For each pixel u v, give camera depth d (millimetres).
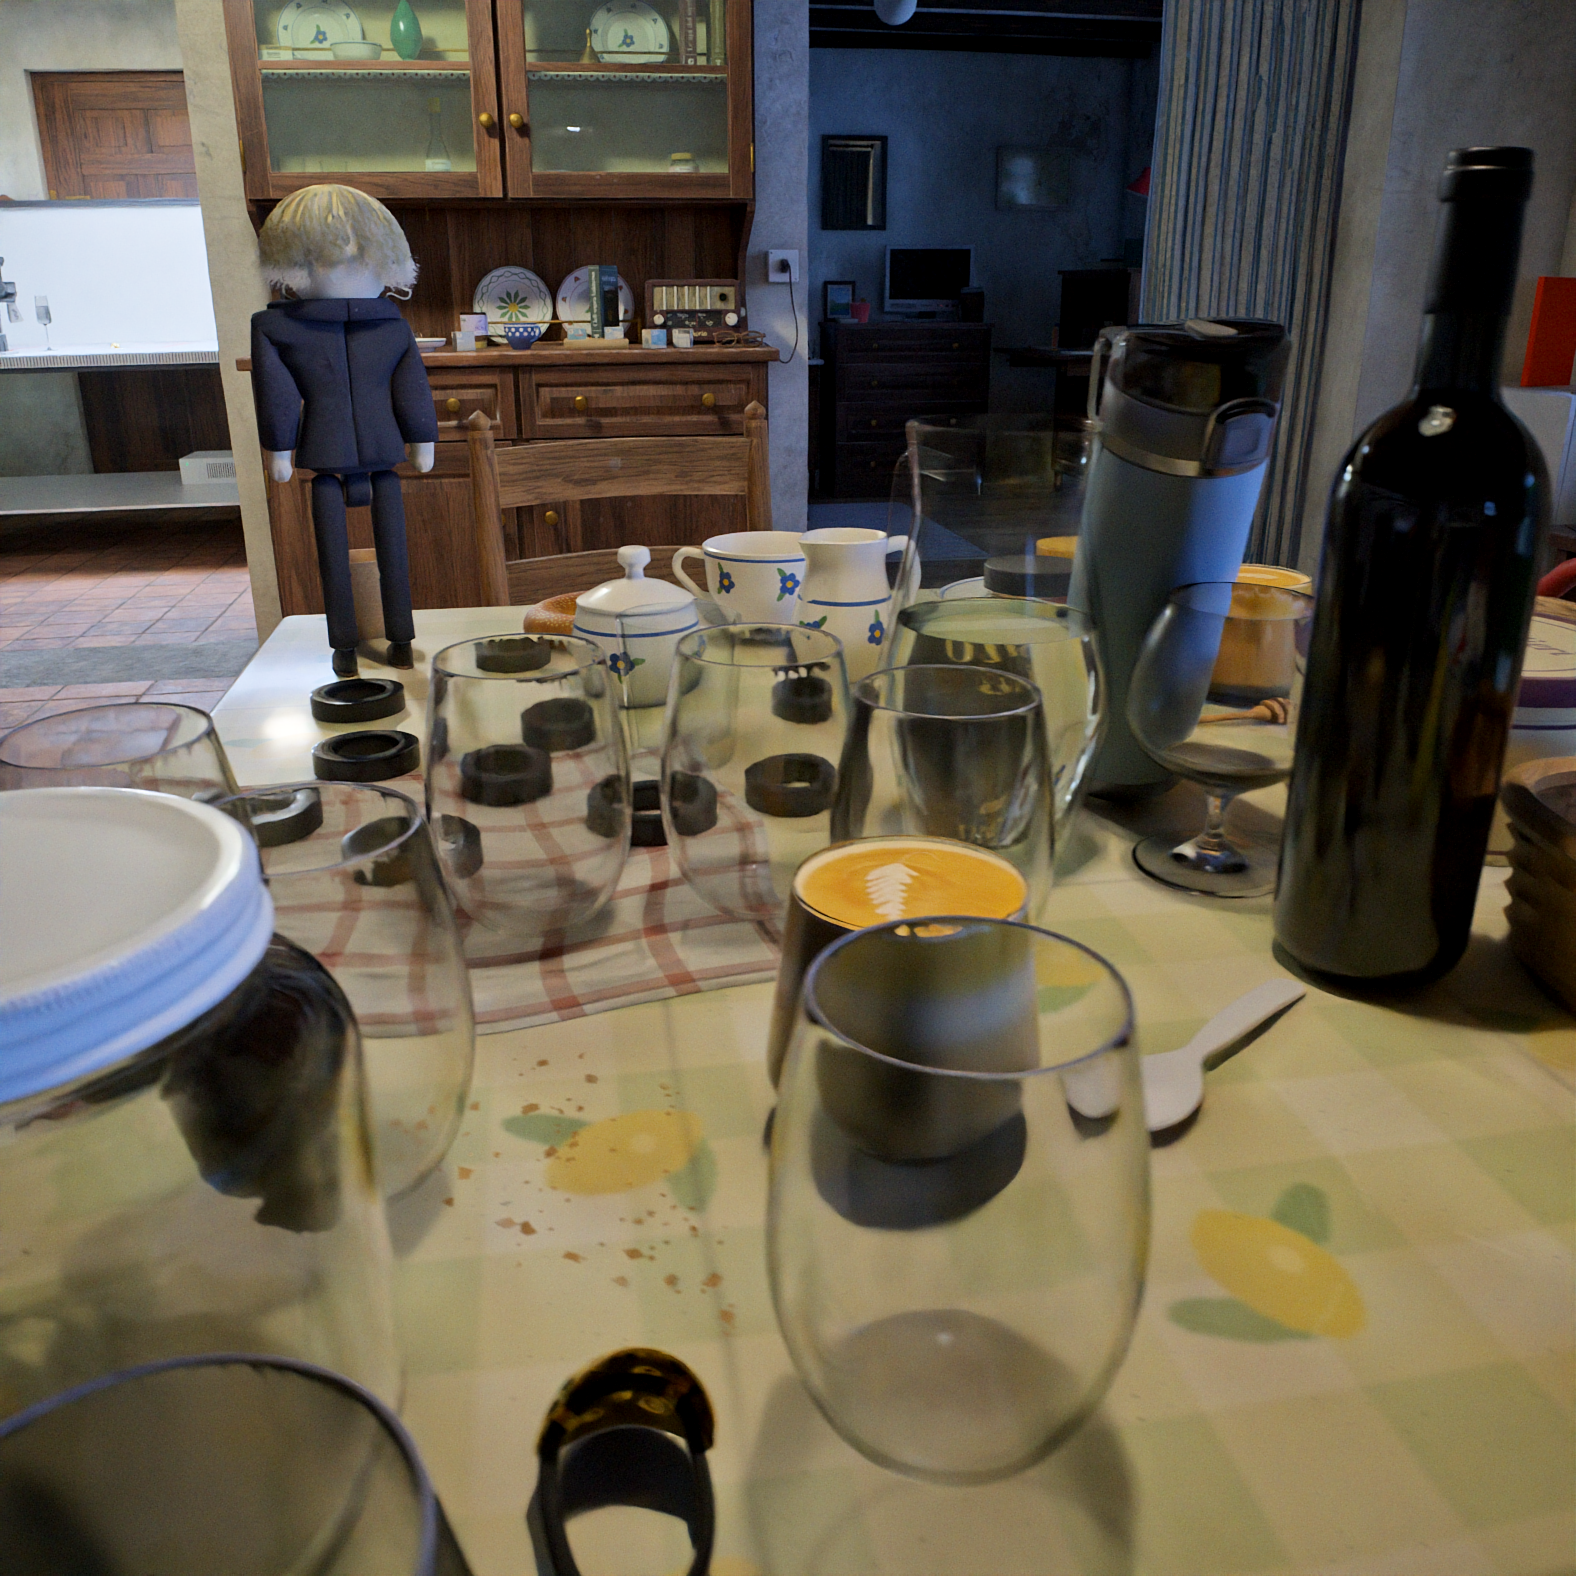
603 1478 309
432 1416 327
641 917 589
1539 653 648
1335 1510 299
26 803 284
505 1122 445
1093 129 6926
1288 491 4373
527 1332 354
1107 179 7029
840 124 6713
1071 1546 291
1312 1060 478
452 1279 373
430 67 3094
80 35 6015
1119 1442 318
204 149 3320
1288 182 4014
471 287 3525
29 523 6432
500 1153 429
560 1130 440
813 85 6627
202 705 3529
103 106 6202
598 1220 397
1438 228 451
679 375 3259
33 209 6005
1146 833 679
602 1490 306
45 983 208
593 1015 511
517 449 1553
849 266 6967
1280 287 4118
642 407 3273
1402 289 3977
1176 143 3925
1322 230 4082
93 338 6239
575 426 3260
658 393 3268
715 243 3589
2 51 5981
